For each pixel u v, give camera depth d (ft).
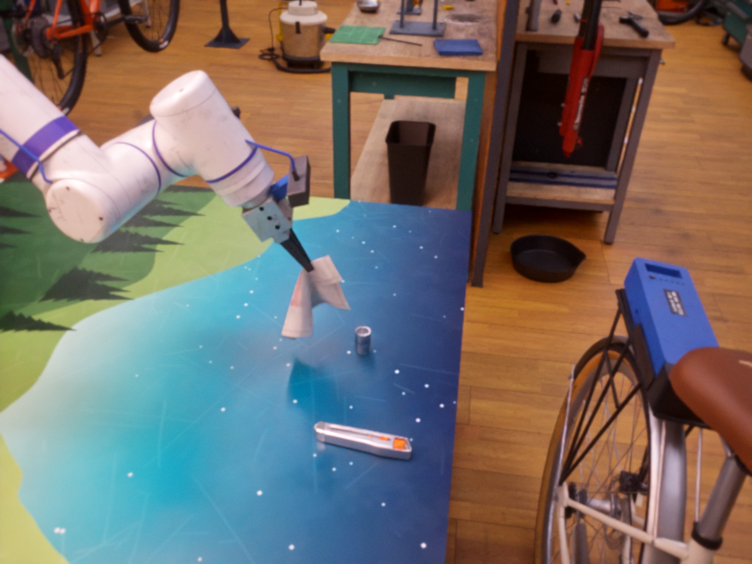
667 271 4.502
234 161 3.352
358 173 10.193
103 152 3.191
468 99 7.791
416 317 4.630
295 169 3.486
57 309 4.634
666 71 16.972
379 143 11.139
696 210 10.939
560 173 10.308
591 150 10.512
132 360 4.218
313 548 3.161
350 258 5.232
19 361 4.193
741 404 2.944
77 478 3.469
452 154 10.827
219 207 5.869
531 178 10.147
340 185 8.655
